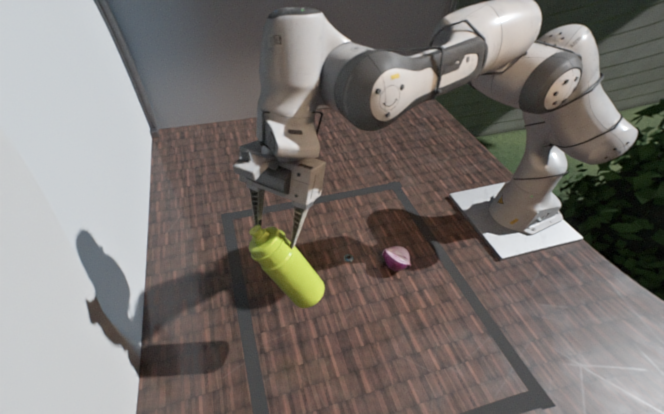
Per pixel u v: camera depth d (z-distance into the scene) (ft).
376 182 4.151
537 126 3.039
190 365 2.653
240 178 1.931
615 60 9.196
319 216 3.742
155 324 2.868
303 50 1.477
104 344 2.162
